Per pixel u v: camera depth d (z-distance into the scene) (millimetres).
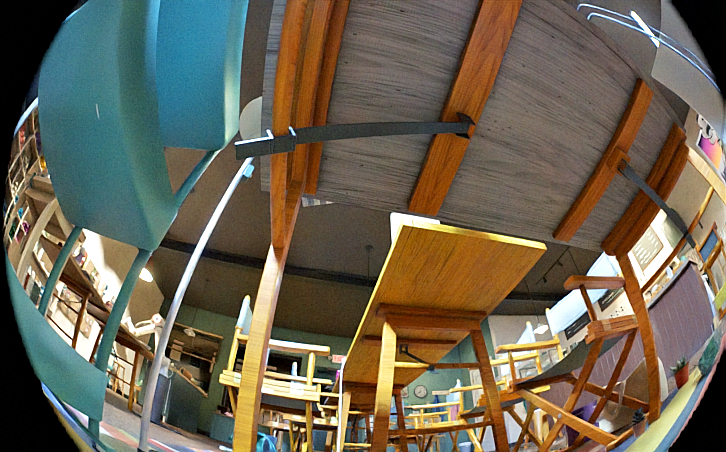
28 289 448
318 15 338
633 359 1747
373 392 1742
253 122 1354
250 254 4338
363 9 386
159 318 2235
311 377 1017
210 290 5175
